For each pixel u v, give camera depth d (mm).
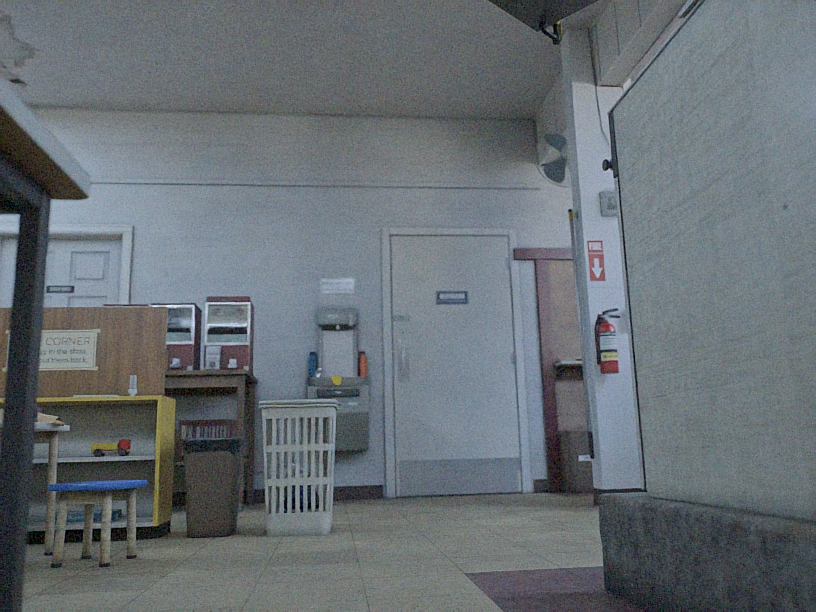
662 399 1675
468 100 5685
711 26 1451
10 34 4619
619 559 1760
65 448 3471
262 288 5501
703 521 1361
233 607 1760
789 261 1202
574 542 2715
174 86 5335
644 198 1765
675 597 1473
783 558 1121
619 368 4294
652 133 1719
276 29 4649
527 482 5428
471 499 4970
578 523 3337
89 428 3501
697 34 1506
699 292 1504
